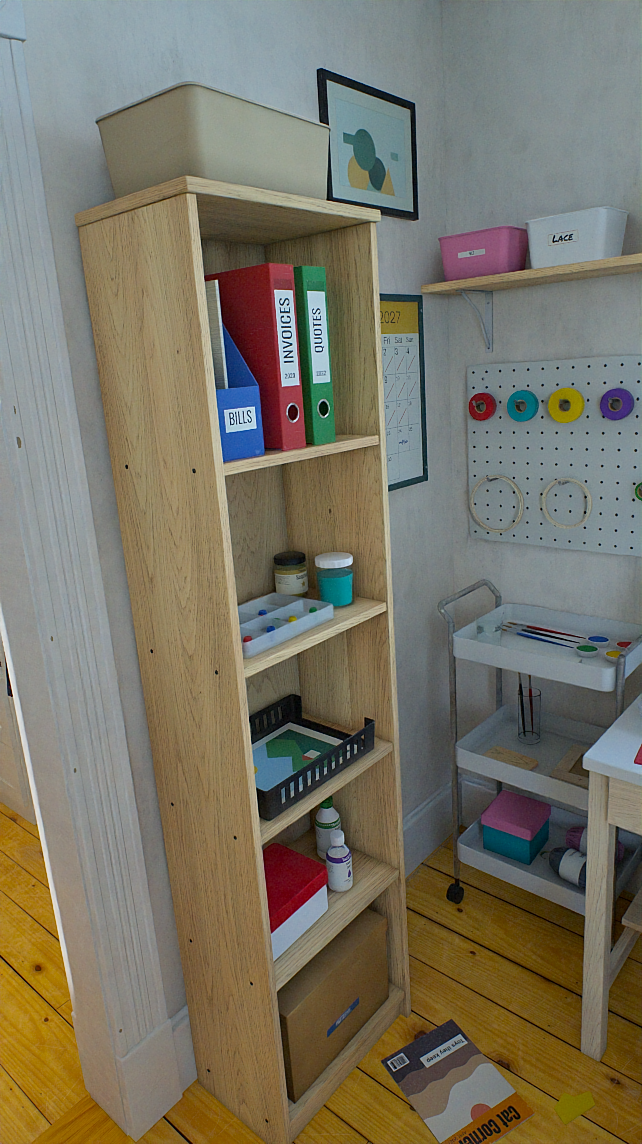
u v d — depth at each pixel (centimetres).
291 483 160.3
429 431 209.3
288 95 153.9
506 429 203.7
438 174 197.7
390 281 187.5
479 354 206.1
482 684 232.0
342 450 134.3
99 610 131.7
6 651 136.1
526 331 195.7
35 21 113.1
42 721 133.1
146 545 128.1
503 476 204.9
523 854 204.2
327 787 143.7
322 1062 156.4
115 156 114.4
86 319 125.4
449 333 210.6
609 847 149.8
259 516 157.7
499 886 219.6
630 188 171.4
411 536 208.7
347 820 174.7
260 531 158.5
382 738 160.7
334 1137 151.5
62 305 121.9
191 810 139.3
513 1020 175.2
